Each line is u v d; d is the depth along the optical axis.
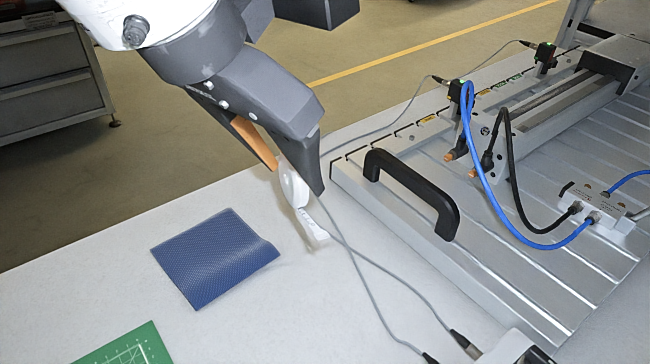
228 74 0.242
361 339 0.442
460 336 0.412
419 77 2.681
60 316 0.452
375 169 0.563
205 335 0.440
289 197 0.382
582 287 0.459
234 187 0.611
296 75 2.659
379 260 0.519
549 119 0.613
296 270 0.505
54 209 1.742
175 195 1.823
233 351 0.428
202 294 0.466
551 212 0.544
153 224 0.554
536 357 0.341
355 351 0.432
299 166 0.316
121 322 0.449
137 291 0.478
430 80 2.655
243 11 0.262
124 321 0.450
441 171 0.600
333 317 0.460
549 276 0.481
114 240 0.532
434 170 0.601
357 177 0.585
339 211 0.580
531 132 0.587
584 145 0.656
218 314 0.459
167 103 2.374
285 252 0.525
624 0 1.121
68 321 0.448
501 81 0.805
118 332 0.440
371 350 0.433
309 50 2.934
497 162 0.561
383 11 3.533
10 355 0.419
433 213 0.537
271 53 2.883
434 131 0.656
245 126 0.352
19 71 1.805
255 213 0.573
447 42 3.096
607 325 0.461
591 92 0.668
